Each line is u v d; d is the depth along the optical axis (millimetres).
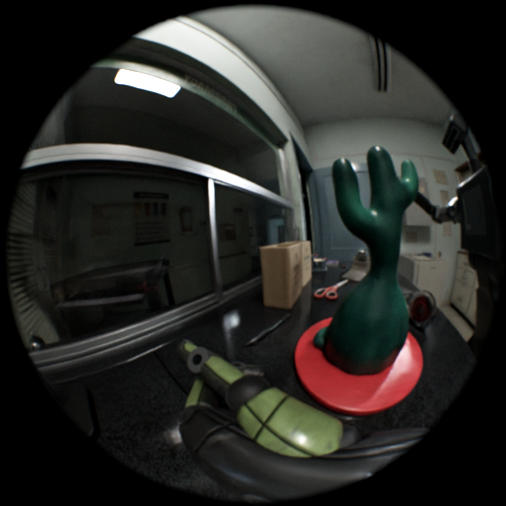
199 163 334
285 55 376
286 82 792
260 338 237
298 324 277
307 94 948
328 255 1776
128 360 140
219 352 207
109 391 58
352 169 119
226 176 427
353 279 478
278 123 749
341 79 529
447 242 679
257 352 206
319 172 1649
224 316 340
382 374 85
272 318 316
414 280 804
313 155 1740
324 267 652
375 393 65
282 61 469
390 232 106
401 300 101
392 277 111
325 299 373
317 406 88
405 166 89
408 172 87
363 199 1380
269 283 365
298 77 682
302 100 1079
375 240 121
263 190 624
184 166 297
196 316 335
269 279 364
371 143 1167
